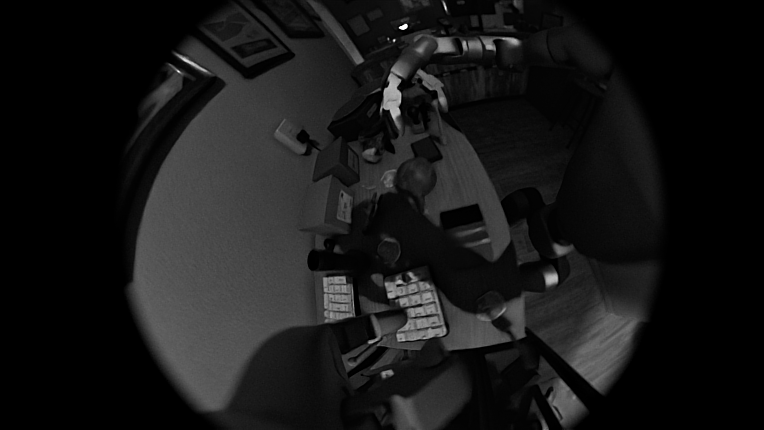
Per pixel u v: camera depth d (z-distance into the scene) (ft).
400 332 0.587
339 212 0.941
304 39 1.129
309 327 0.193
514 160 3.076
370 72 3.020
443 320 0.558
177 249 0.212
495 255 0.601
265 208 0.850
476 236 0.650
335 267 0.617
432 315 0.569
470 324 0.538
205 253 0.378
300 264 1.044
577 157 0.282
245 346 0.380
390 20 3.347
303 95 1.303
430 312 0.564
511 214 1.120
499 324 0.467
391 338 0.668
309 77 1.393
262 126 0.818
